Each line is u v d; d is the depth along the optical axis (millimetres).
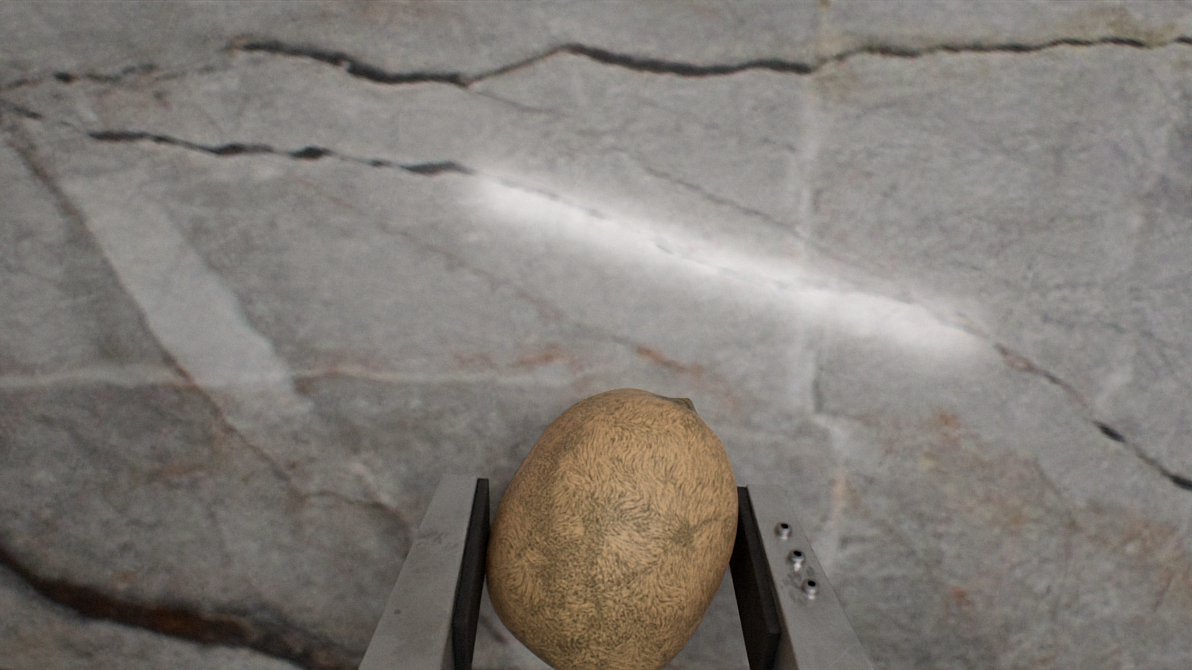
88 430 163
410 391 165
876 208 169
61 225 164
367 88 167
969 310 169
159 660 162
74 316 164
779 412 167
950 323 169
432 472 165
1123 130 171
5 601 161
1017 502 168
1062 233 170
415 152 167
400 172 167
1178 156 171
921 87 170
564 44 168
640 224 168
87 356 163
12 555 162
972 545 167
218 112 166
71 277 164
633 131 168
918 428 168
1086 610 167
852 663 109
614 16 169
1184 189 171
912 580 167
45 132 165
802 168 169
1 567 161
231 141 166
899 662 166
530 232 167
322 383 165
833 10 170
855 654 111
